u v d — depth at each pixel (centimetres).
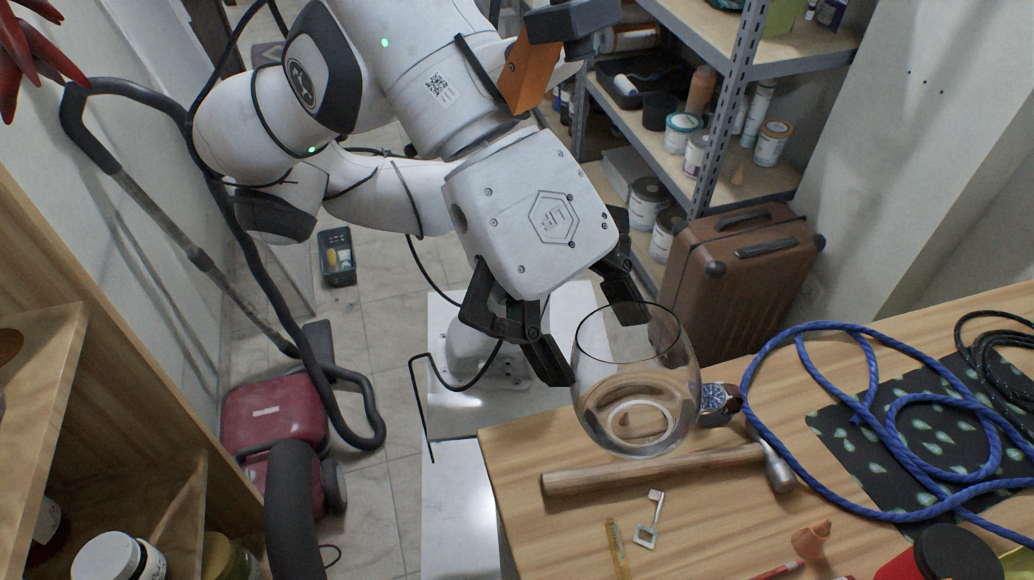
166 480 79.9
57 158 116.7
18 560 43.4
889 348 86.6
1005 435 76.4
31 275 56.7
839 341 87.6
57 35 128.5
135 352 67.5
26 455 48.2
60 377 53.7
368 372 191.2
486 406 99.5
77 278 58.4
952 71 116.2
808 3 162.6
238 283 219.8
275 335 181.0
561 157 40.1
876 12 129.6
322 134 61.2
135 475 80.5
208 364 175.5
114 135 146.2
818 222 161.1
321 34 38.6
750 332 176.8
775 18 141.4
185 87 156.7
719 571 65.2
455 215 39.5
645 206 214.7
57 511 72.6
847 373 83.5
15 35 61.4
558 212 39.2
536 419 78.7
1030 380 82.3
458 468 166.5
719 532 68.2
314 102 42.9
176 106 124.6
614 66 218.2
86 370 67.2
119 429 75.9
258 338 201.4
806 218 162.1
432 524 155.5
